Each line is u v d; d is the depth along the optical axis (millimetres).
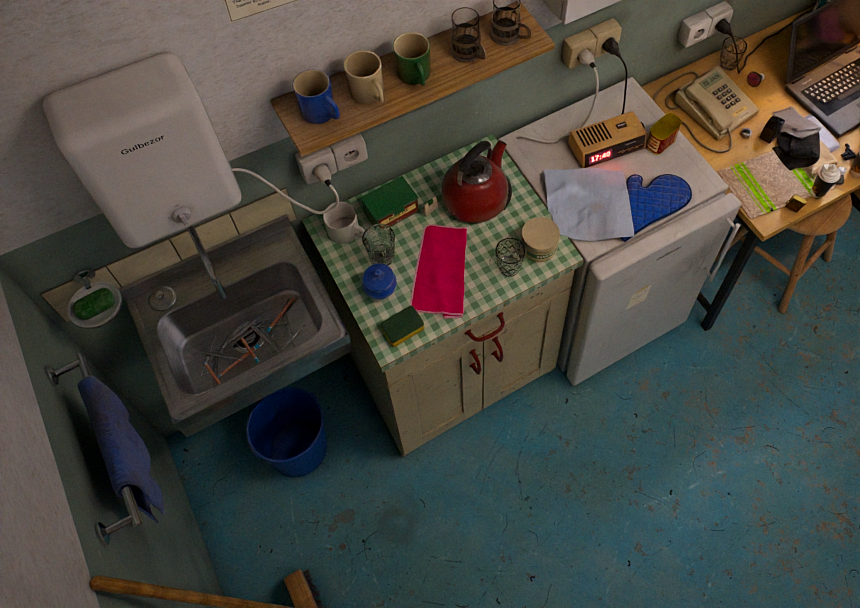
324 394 2938
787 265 3280
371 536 2689
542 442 2868
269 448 2807
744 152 2640
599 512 2750
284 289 2330
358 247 2282
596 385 2985
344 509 2732
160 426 2774
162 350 2093
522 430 2888
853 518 2767
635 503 2769
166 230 1828
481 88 2319
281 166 2116
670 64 2787
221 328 2270
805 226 2850
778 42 2905
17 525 1292
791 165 2598
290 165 2132
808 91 2751
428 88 1952
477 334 2320
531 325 2520
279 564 2638
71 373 2033
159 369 2065
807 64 2761
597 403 2949
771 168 2602
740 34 2891
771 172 2594
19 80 1553
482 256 2278
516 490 2779
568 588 2624
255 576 2617
